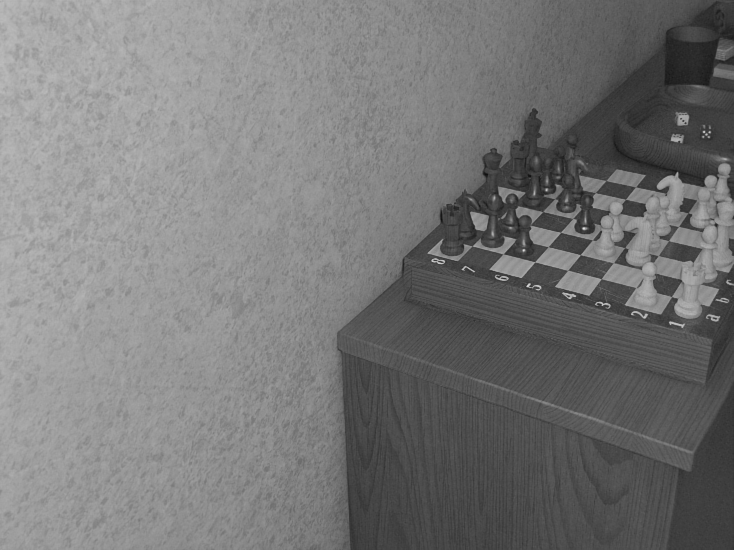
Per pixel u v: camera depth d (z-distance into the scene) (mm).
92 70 769
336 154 1078
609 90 1735
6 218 737
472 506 1165
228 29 885
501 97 1383
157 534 984
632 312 1063
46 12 720
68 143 767
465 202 1178
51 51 732
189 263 921
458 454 1141
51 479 843
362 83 1085
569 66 1558
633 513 1048
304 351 1125
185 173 886
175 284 913
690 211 1240
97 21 761
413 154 1218
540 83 1482
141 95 818
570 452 1056
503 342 1122
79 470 869
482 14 1275
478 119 1341
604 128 1585
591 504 1072
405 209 1236
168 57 833
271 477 1134
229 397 1027
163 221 878
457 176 1332
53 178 764
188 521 1022
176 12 827
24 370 788
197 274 935
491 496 1143
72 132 768
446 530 1205
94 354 848
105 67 779
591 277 1121
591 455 1044
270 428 1106
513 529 1147
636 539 1061
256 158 965
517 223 1202
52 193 767
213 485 1043
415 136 1211
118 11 776
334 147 1072
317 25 992
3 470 796
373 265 1205
